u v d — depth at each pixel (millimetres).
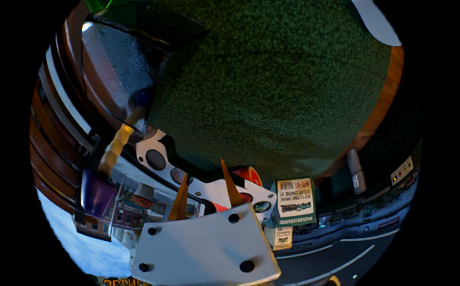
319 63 89
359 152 1116
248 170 252
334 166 1485
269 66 107
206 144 231
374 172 678
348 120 135
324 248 3184
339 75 90
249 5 62
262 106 148
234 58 106
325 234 4358
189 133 210
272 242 382
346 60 73
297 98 130
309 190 290
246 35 86
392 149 392
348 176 1265
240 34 86
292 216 260
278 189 322
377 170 625
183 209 107
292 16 62
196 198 749
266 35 83
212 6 65
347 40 55
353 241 1979
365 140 901
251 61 106
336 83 99
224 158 267
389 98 363
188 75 125
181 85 136
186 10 68
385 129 528
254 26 78
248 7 64
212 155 262
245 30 82
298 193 296
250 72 116
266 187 426
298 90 121
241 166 291
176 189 591
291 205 281
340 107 122
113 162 89
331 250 2541
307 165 262
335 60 79
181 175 418
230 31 85
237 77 122
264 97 138
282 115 155
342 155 1215
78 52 60
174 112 173
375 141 724
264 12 65
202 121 183
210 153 256
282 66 104
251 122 173
